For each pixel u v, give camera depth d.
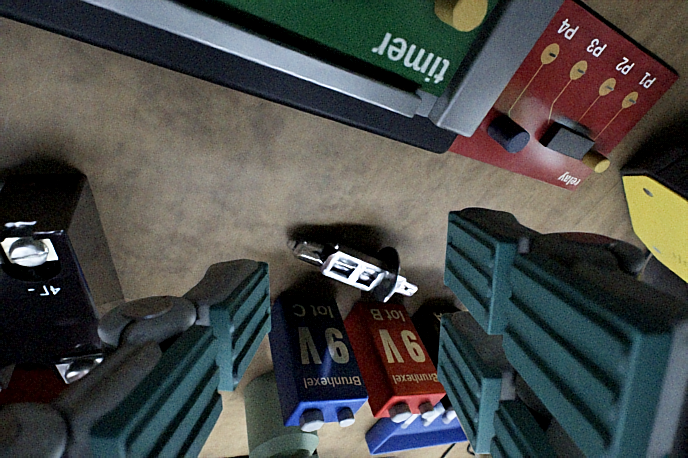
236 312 0.072
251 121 0.103
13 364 0.116
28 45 0.080
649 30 0.119
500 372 0.073
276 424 0.170
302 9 0.061
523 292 0.055
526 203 0.158
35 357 0.107
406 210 0.142
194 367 0.055
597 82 0.125
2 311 0.093
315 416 0.125
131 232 0.116
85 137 0.095
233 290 0.077
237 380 0.074
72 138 0.094
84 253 0.095
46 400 0.135
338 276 0.139
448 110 0.077
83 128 0.093
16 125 0.089
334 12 0.062
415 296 0.181
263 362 0.182
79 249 0.092
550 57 0.114
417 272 0.169
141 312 0.064
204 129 0.101
